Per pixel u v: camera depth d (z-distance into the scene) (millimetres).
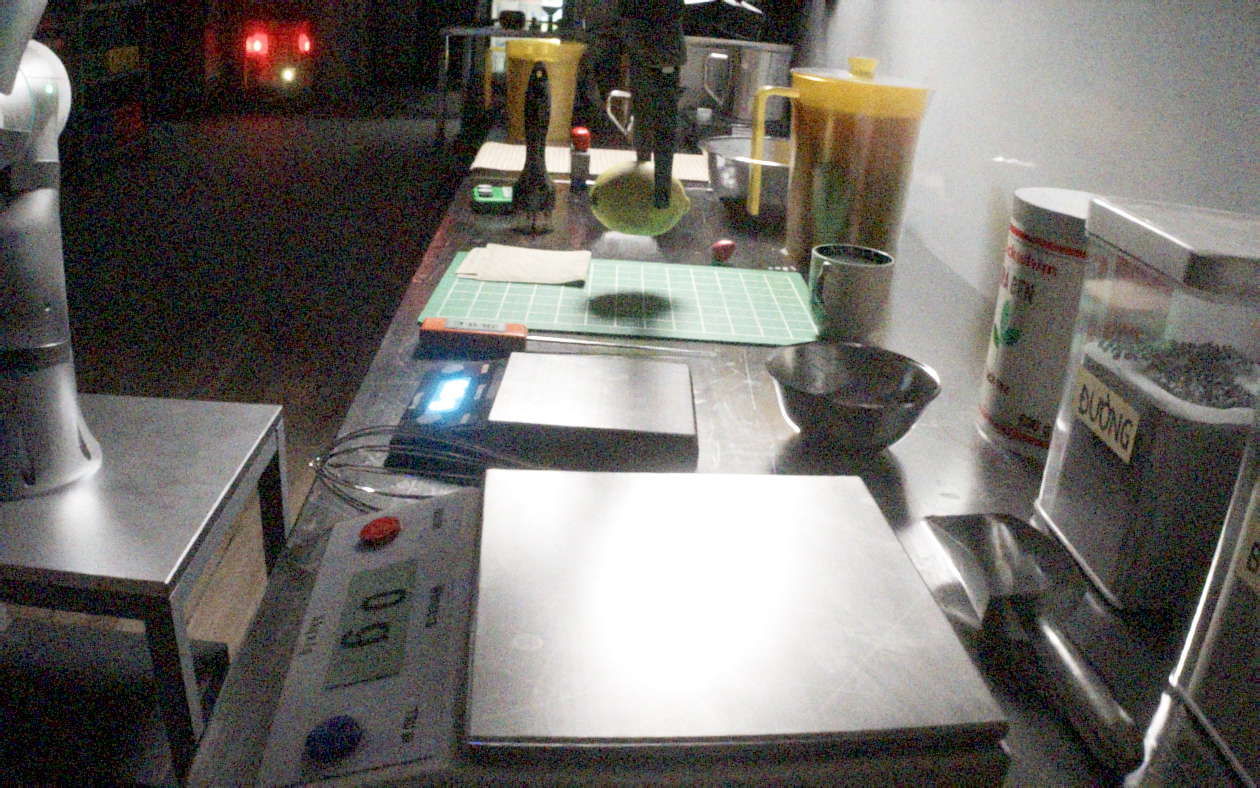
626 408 671
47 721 1032
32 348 896
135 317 3273
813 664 380
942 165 1294
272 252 4098
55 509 904
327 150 6424
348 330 3279
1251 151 653
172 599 829
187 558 867
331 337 3209
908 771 346
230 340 3127
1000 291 732
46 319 905
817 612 413
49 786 974
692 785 339
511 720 340
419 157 6302
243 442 1074
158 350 3008
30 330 890
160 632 833
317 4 8282
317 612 442
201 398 2700
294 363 2984
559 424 641
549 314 929
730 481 519
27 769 966
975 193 1184
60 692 1082
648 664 375
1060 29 954
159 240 4203
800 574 440
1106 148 871
